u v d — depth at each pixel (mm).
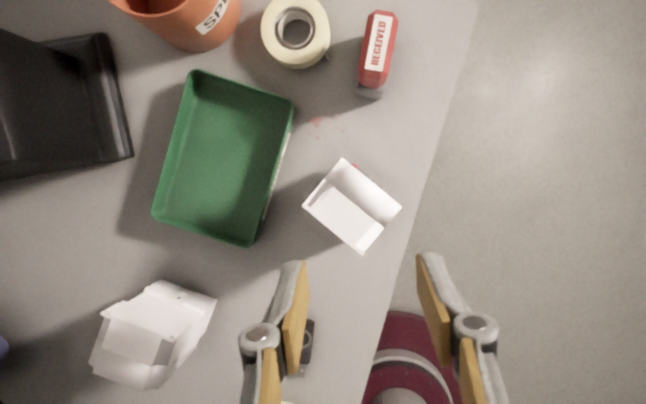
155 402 425
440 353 195
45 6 402
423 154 394
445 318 187
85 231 416
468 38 384
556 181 1266
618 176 1256
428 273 219
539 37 1239
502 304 1300
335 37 390
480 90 1258
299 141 399
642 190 1256
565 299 1290
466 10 383
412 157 395
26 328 426
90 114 387
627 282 1277
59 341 425
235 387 420
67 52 383
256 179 400
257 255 409
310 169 400
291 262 240
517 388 1317
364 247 312
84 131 375
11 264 422
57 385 429
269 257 409
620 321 1286
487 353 176
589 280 1282
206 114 398
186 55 399
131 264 416
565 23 1233
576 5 1228
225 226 404
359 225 303
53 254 419
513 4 1236
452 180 1281
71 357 426
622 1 1223
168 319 343
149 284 417
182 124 391
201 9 326
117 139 391
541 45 1240
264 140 397
